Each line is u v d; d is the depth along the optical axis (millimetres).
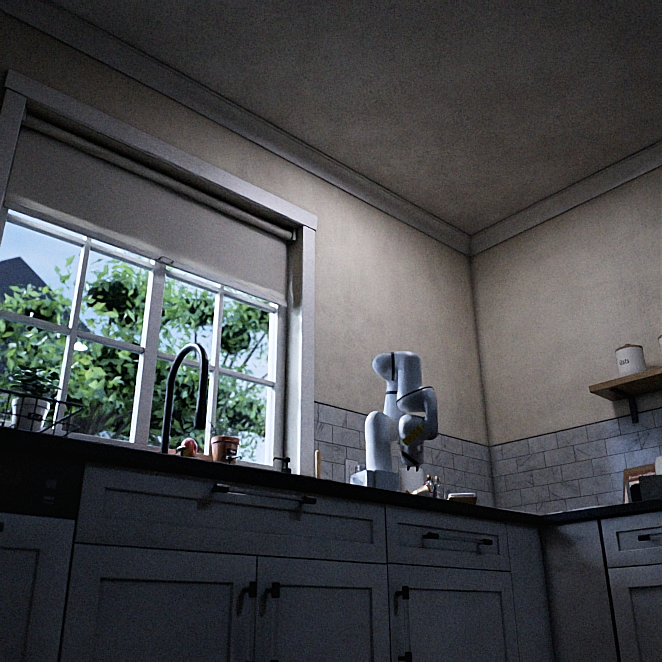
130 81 2567
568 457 3069
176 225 2595
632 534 2175
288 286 2927
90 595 1314
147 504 1460
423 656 1866
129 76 2566
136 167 2513
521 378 3381
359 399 2884
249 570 1571
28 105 2262
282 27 2467
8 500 1267
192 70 2654
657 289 2963
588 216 3332
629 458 2854
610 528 2228
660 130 2999
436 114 2897
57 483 1339
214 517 1561
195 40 2517
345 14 2416
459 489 3144
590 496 2941
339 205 3199
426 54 2591
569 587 2282
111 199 2433
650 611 2068
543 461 3159
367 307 3109
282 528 1679
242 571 1558
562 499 3039
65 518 1342
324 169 3164
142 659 1350
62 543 1310
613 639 2124
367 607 1785
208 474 1563
